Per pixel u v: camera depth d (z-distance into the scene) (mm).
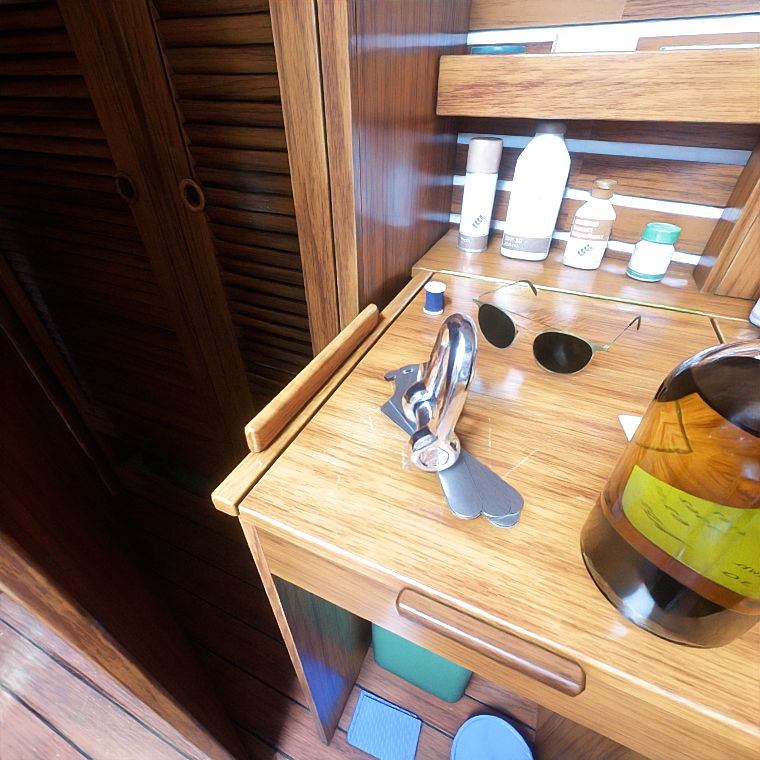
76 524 411
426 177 577
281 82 366
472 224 632
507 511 256
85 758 732
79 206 590
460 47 574
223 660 854
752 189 455
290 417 331
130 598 471
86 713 784
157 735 758
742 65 405
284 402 319
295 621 436
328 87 352
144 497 1187
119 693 809
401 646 725
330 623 559
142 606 524
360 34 340
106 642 299
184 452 900
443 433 251
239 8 354
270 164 424
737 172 502
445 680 729
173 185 485
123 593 446
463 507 255
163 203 508
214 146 437
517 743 673
